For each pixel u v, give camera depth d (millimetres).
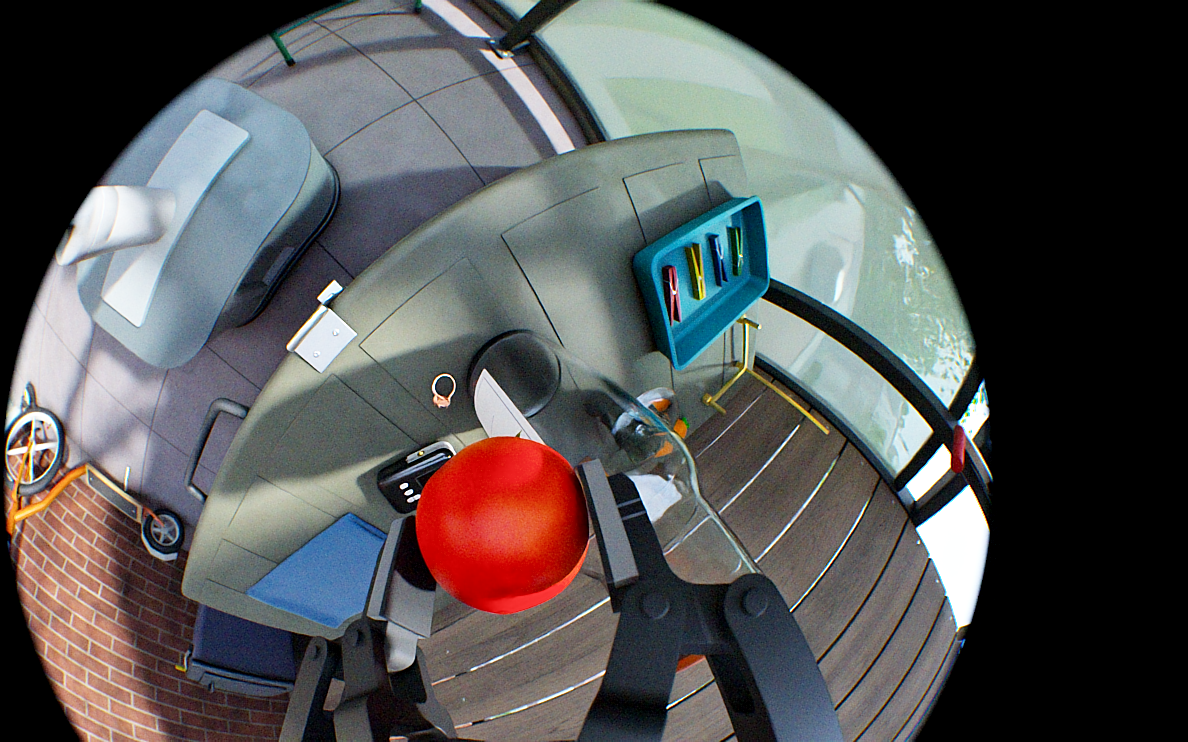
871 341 128
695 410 425
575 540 71
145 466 464
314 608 410
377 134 273
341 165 303
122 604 301
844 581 214
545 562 66
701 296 247
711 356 344
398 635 70
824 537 277
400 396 239
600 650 439
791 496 352
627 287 232
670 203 167
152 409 401
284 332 525
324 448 240
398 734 51
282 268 383
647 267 193
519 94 253
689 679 326
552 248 188
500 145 374
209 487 664
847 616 181
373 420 243
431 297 189
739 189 144
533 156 410
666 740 282
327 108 162
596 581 512
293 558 313
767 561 340
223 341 447
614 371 304
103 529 319
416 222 477
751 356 387
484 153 384
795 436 383
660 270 222
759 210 141
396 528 89
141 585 435
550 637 500
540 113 307
